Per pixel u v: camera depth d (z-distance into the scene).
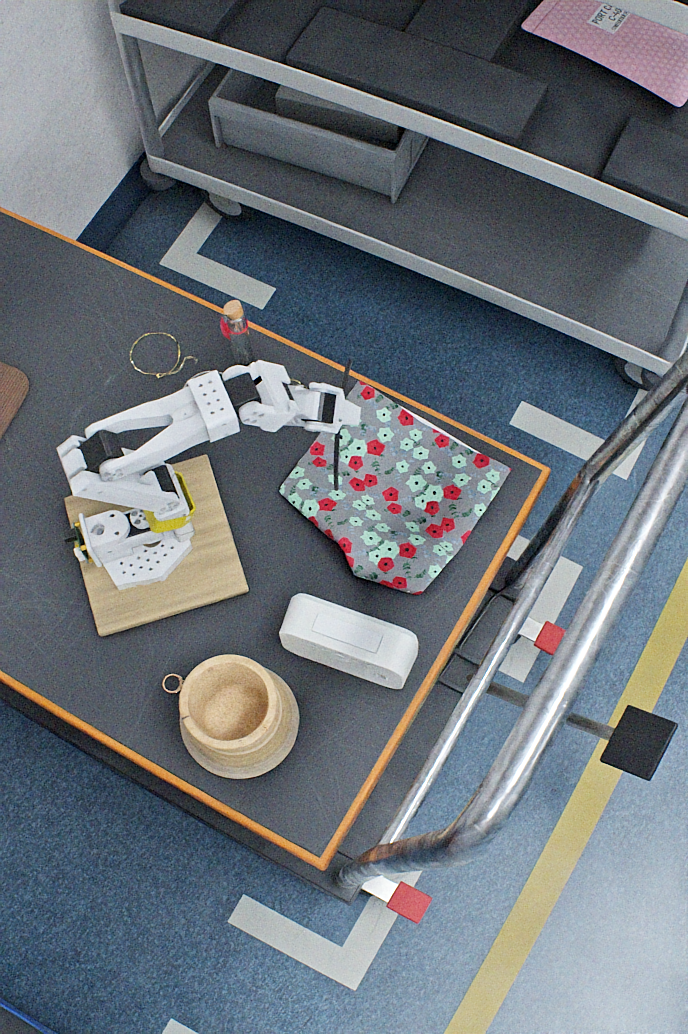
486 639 1.669
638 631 1.852
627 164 1.484
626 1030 1.649
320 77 1.563
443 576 1.361
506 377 2.005
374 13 1.618
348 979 1.689
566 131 1.537
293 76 1.582
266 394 1.173
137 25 1.623
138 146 2.040
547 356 2.016
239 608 1.355
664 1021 1.651
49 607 1.361
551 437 1.965
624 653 1.841
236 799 1.283
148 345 1.471
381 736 1.302
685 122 1.541
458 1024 1.662
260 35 1.609
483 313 2.047
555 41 1.574
